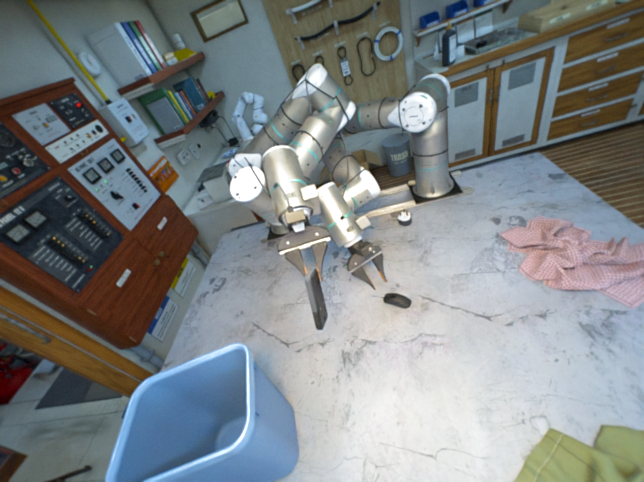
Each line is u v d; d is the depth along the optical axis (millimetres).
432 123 977
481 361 673
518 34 1876
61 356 1109
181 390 633
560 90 2028
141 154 1736
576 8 1764
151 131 1870
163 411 621
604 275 697
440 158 1038
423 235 1030
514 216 957
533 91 2038
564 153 2239
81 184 1223
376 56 2359
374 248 797
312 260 1130
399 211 1174
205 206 1891
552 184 1006
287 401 709
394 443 613
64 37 1436
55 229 1080
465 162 2406
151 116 1881
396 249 1024
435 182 1100
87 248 1177
